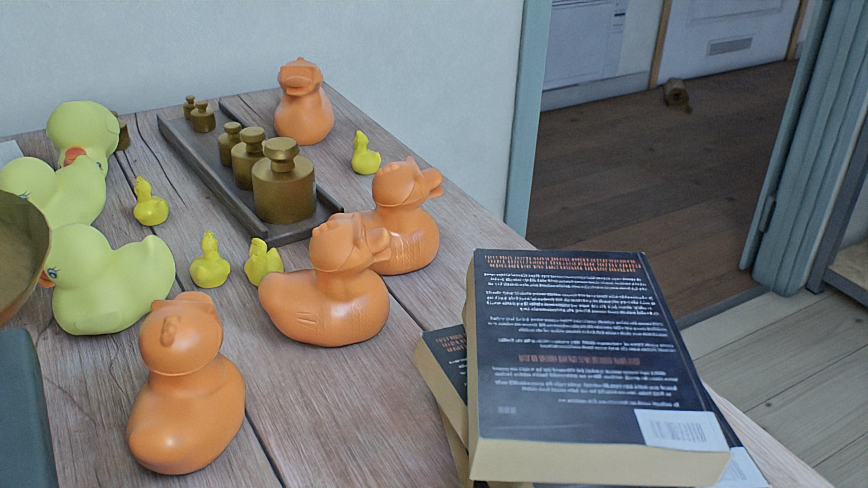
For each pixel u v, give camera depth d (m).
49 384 0.501
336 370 0.524
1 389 0.424
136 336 0.547
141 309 0.534
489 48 1.152
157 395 0.437
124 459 0.449
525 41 1.164
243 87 0.977
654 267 2.201
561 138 2.958
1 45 0.804
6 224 0.409
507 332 0.392
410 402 0.500
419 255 0.612
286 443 0.465
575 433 0.321
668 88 3.306
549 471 0.323
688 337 1.928
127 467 0.444
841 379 1.805
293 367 0.525
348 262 0.509
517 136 1.253
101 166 0.713
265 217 0.663
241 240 0.662
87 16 0.837
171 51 0.906
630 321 0.402
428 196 0.606
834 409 1.716
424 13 1.063
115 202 0.712
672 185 2.651
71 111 0.688
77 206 0.621
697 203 2.544
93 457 0.449
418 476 0.447
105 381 0.506
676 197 2.575
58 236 0.503
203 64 0.934
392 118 1.123
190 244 0.653
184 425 0.420
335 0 0.984
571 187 2.610
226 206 0.704
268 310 0.530
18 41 0.811
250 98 0.942
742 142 2.996
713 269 2.202
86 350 0.531
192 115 0.814
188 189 0.737
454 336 0.459
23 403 0.416
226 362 0.470
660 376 0.361
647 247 2.293
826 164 1.869
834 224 1.998
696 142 2.977
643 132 3.040
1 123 0.843
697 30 3.460
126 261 0.523
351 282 0.526
